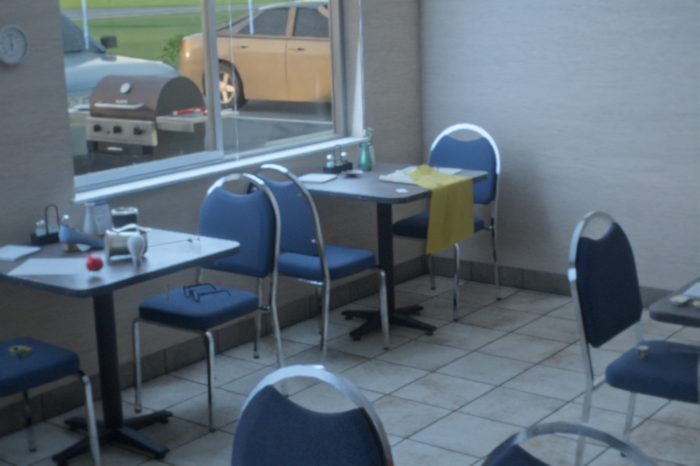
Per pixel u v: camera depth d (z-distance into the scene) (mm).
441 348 5302
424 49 6355
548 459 4047
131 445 4230
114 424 4277
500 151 6175
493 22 6049
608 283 3675
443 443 4221
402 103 6295
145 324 4968
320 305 5539
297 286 5753
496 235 5953
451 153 6031
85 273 3864
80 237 4185
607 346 5241
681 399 3450
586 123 5824
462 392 4732
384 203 5492
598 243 3650
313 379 4952
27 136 4383
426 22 6312
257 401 2384
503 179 6197
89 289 3678
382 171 5688
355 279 6128
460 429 4346
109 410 4264
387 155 6237
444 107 6346
